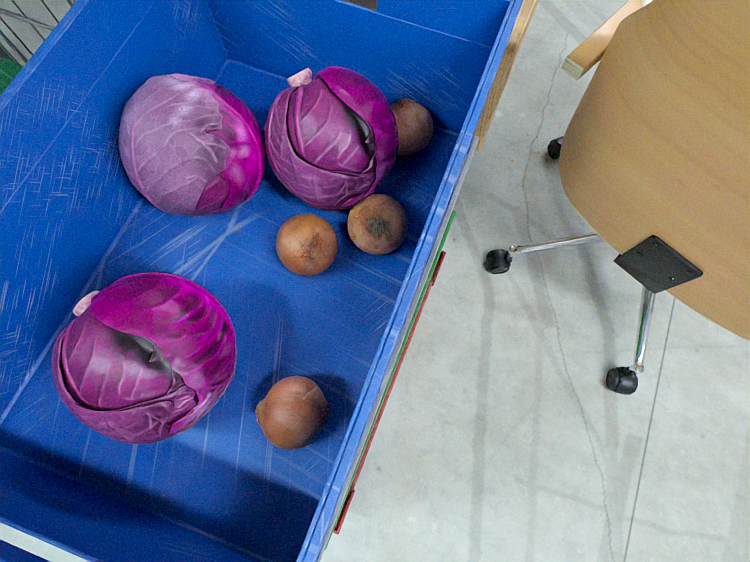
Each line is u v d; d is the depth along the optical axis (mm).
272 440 482
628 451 1084
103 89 514
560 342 1166
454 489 1050
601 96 593
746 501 1053
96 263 595
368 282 599
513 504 1042
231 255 608
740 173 484
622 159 615
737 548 1022
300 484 518
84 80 488
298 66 671
